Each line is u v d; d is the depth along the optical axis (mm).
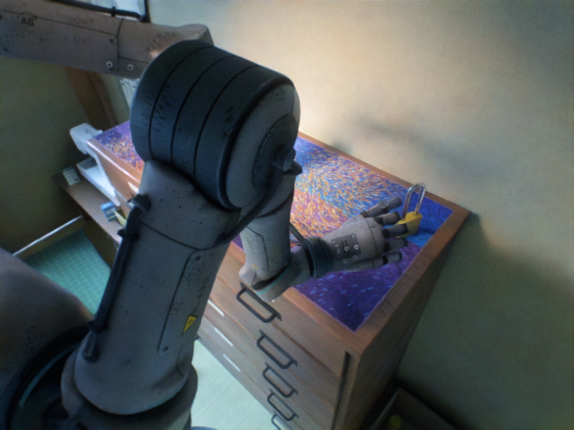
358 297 660
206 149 206
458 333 1059
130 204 1094
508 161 695
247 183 226
